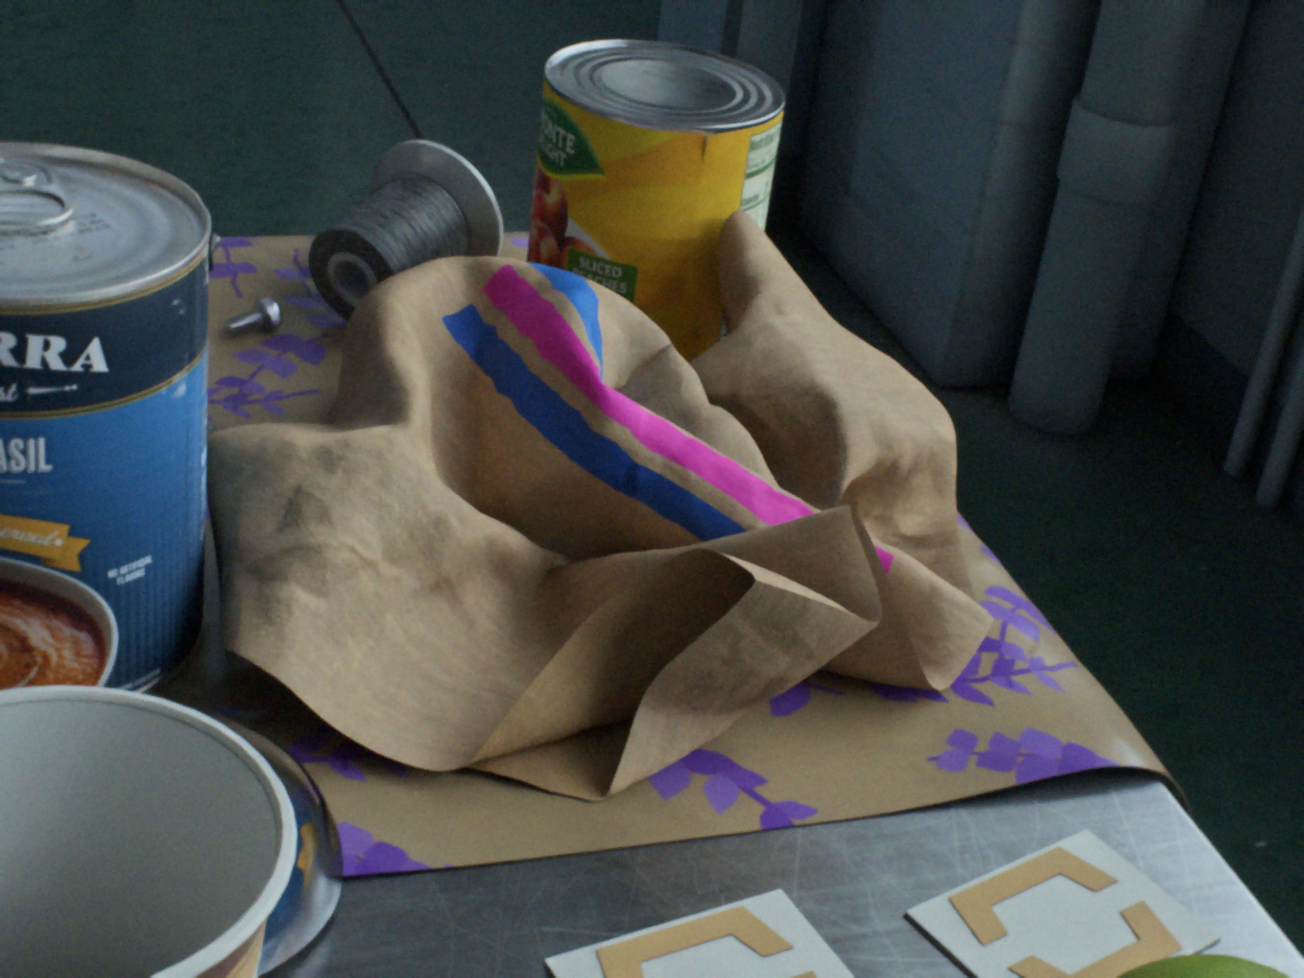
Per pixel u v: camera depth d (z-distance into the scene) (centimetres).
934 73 247.9
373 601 50.8
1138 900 48.9
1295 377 229.5
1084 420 246.0
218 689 51.4
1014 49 230.3
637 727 50.0
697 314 64.3
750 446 57.0
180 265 46.0
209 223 47.9
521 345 56.7
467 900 46.2
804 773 51.6
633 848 48.5
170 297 46.1
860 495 60.2
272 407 64.2
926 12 248.9
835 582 50.6
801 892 47.9
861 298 271.1
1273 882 178.0
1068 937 47.4
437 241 69.0
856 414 58.2
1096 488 235.4
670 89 63.5
